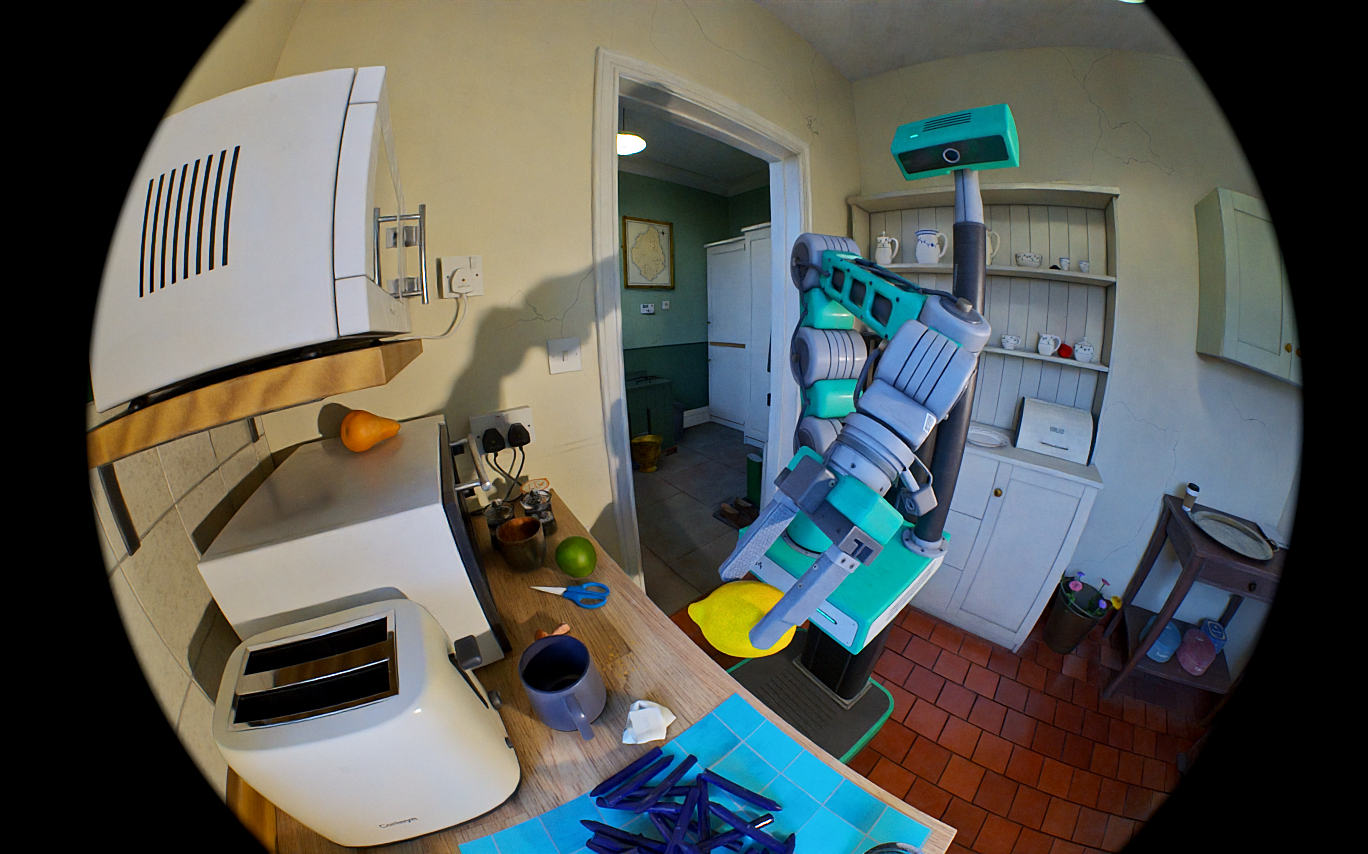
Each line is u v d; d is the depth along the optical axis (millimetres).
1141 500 768
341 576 225
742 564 323
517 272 706
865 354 522
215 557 125
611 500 1003
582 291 819
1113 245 664
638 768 247
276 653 133
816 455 297
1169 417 645
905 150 370
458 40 429
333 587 219
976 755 635
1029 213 977
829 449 278
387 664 175
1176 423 615
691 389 4194
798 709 808
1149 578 687
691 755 262
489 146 581
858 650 414
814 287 524
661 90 795
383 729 124
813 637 893
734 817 182
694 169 3314
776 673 943
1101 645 774
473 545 533
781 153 1229
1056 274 877
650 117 2209
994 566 1065
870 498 223
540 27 529
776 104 1091
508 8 456
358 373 193
